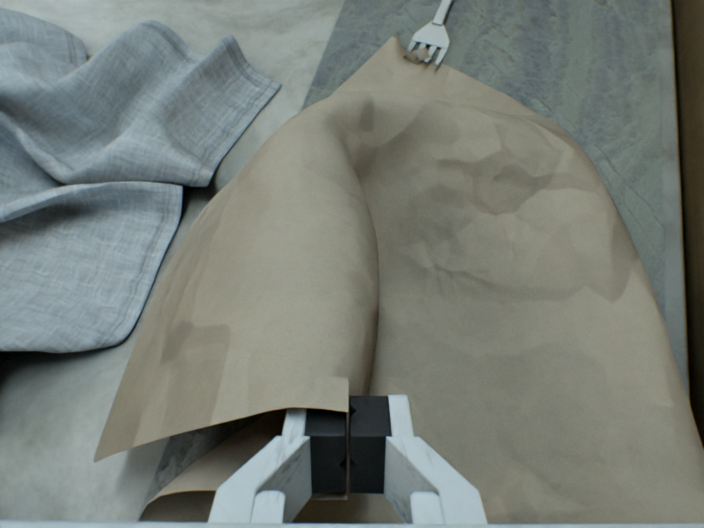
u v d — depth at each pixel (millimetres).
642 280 236
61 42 355
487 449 230
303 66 362
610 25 380
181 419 151
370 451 127
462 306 247
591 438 213
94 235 296
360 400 137
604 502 203
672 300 280
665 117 341
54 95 296
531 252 240
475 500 107
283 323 151
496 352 239
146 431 167
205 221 231
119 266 288
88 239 294
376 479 130
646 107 343
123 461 243
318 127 211
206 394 148
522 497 219
